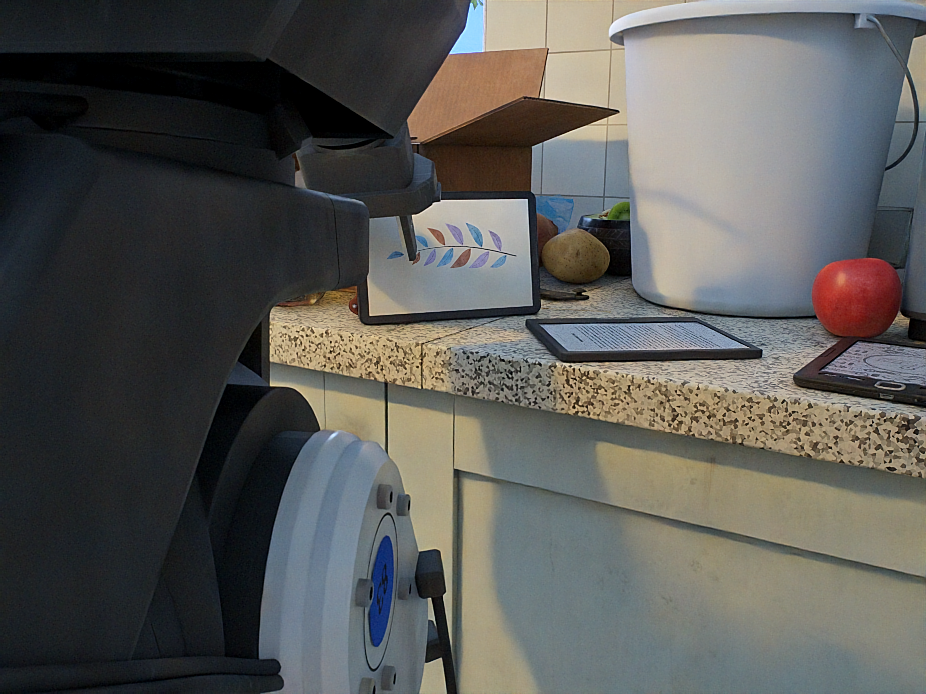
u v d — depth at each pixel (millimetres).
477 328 745
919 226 685
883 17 727
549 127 950
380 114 242
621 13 1160
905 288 705
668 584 640
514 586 715
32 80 190
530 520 694
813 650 592
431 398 713
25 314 112
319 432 235
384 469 234
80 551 127
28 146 125
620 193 1209
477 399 690
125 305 137
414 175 687
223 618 198
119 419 137
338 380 764
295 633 196
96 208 128
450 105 1115
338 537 204
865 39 728
